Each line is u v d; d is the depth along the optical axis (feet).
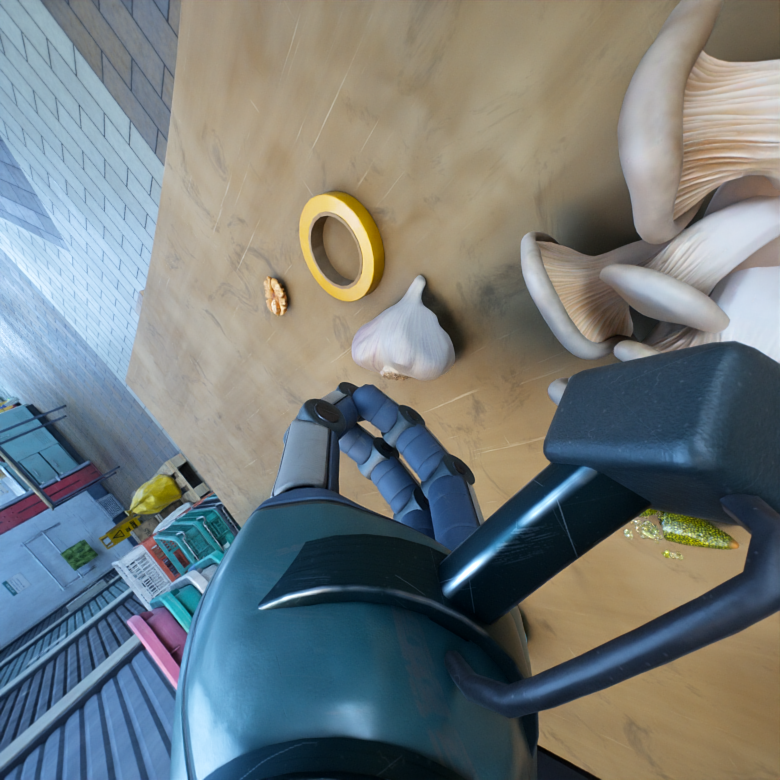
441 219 0.790
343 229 0.956
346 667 0.215
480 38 0.629
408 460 0.518
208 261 1.405
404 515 0.505
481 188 0.718
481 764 0.212
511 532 0.223
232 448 2.240
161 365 2.246
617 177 0.603
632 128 0.396
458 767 0.205
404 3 0.671
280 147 0.957
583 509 0.211
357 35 0.736
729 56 0.508
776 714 0.909
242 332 1.513
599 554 0.969
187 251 1.456
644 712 1.151
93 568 28.254
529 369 0.831
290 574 0.256
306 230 0.978
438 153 0.736
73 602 21.123
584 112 0.593
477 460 1.063
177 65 1.039
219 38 0.923
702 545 0.738
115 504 29.224
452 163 0.729
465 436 1.046
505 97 0.639
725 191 0.512
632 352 0.471
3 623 25.951
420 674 0.222
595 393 0.212
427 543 0.305
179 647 1.599
